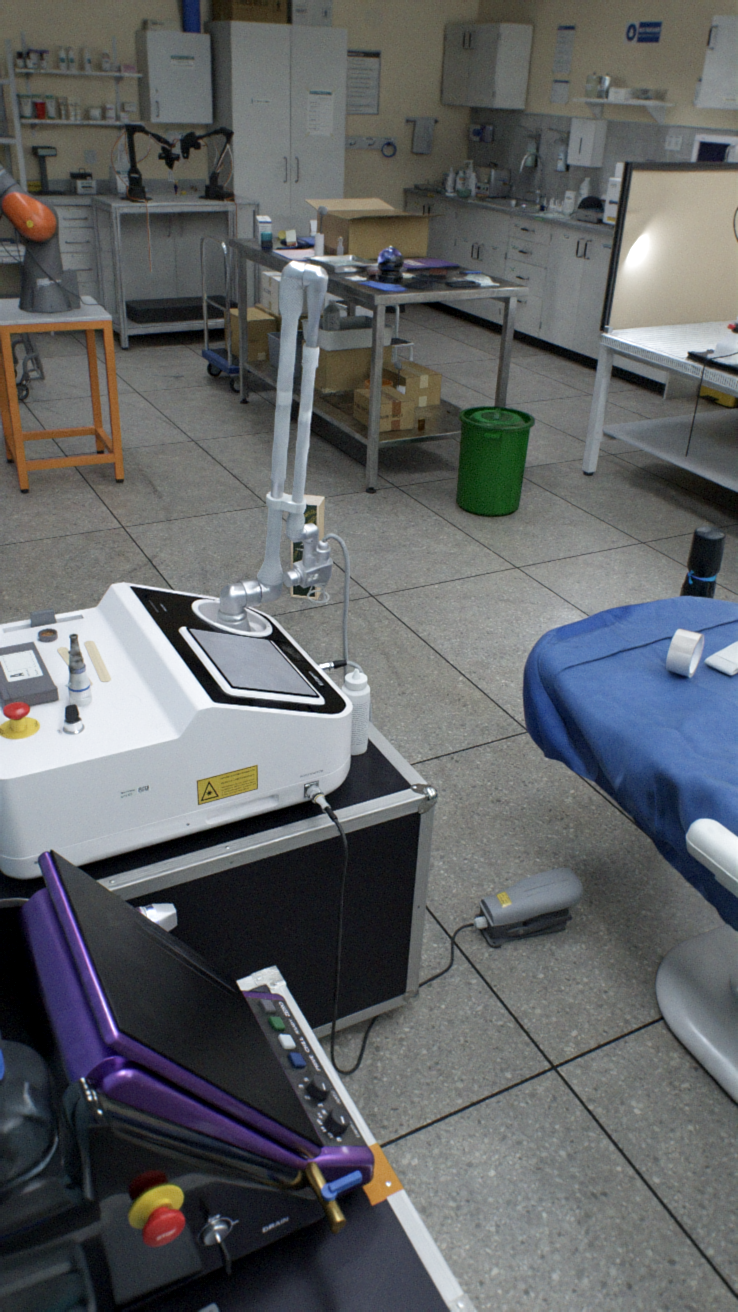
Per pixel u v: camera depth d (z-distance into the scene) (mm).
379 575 4023
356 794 1837
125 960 992
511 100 7888
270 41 7125
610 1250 1725
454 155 8725
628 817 2751
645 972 2270
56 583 3850
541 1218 1769
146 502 4600
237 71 7114
